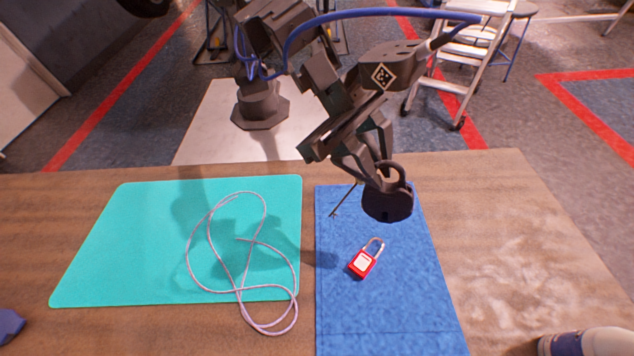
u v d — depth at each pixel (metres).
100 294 0.468
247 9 0.295
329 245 0.502
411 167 0.622
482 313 0.416
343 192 0.581
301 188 0.597
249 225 0.542
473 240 0.495
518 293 0.431
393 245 0.494
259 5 0.285
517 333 0.396
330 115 0.290
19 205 0.618
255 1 0.299
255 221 0.547
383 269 0.466
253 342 0.408
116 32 3.250
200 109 0.876
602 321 0.399
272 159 0.702
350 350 0.391
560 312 0.410
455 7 1.610
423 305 0.424
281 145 0.736
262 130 0.785
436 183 0.587
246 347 0.405
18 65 2.266
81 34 2.771
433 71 2.333
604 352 0.284
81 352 0.413
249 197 0.589
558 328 0.397
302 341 0.405
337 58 0.272
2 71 2.150
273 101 0.784
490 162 0.618
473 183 0.581
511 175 0.590
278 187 0.603
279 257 0.493
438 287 0.441
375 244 0.497
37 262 0.519
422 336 0.397
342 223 0.531
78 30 2.739
